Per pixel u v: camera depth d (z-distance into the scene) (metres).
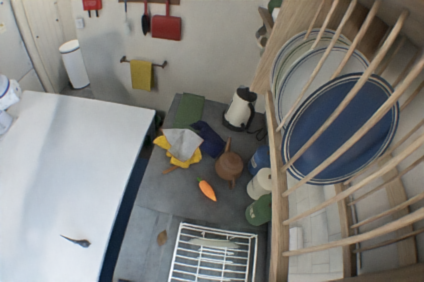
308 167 0.333
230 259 0.644
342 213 0.299
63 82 2.268
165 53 1.377
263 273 0.618
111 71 1.585
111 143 0.917
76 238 0.618
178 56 1.386
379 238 0.230
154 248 0.630
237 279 0.586
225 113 1.032
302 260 0.451
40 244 0.552
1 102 0.681
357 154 0.294
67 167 0.792
